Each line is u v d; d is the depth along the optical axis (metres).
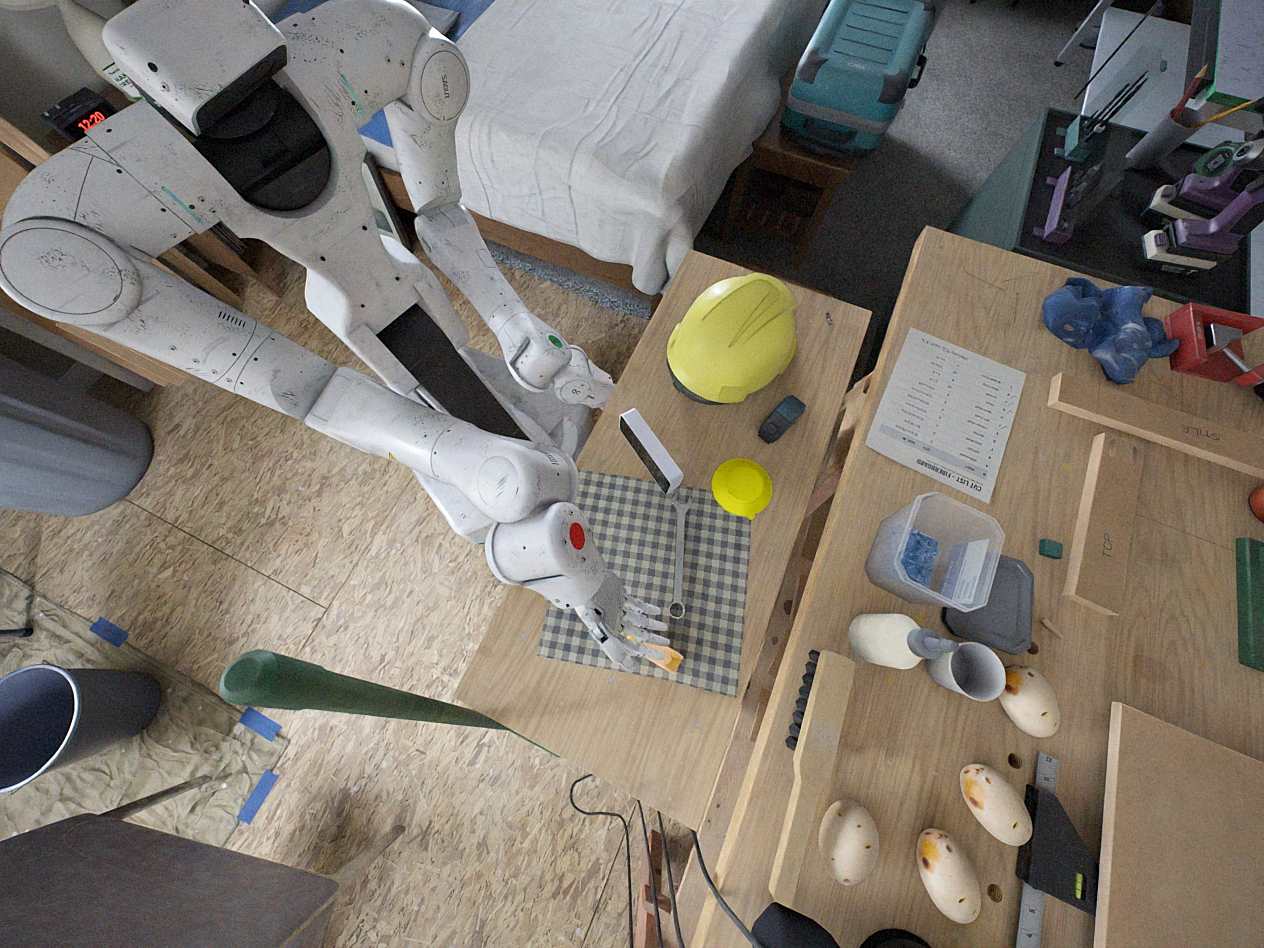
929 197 2.058
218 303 0.496
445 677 1.411
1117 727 0.565
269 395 0.524
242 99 0.426
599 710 0.663
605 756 0.644
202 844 1.020
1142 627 0.636
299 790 1.315
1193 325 0.756
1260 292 1.578
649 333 0.883
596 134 1.250
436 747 1.347
